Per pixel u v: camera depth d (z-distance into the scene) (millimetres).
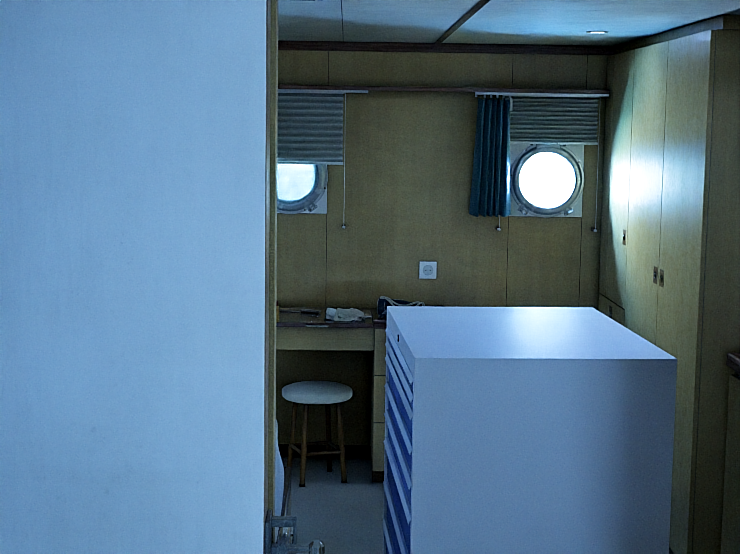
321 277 6283
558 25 4985
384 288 6294
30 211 1187
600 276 6261
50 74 1172
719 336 4534
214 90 1176
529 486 3582
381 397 5843
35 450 1214
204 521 1225
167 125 1180
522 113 6125
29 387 1207
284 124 6105
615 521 3609
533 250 6282
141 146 1181
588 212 6263
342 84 6172
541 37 5667
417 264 6282
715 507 4609
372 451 5893
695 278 4562
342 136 6125
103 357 1204
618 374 3559
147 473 1218
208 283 1198
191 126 1180
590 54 6167
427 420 3542
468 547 3593
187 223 1191
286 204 6207
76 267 1194
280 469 4248
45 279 1195
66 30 1168
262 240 1193
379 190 6236
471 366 3531
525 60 6171
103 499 1221
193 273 1196
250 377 1209
